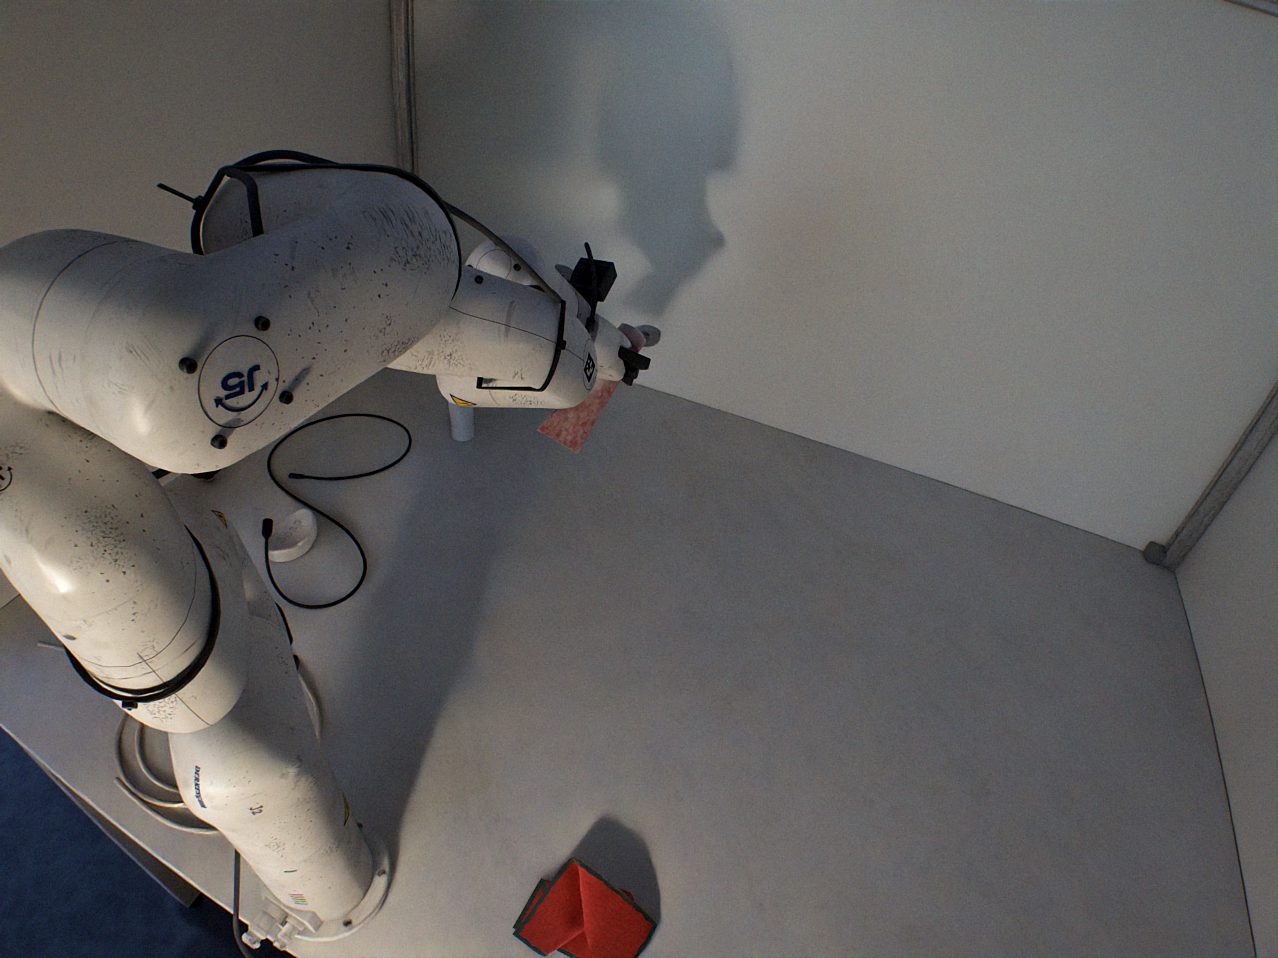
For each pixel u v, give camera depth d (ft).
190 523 1.283
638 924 1.967
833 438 4.142
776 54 3.079
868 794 2.431
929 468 4.001
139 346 0.695
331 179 1.014
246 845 1.459
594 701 2.631
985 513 3.830
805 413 4.121
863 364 3.806
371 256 0.949
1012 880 2.192
